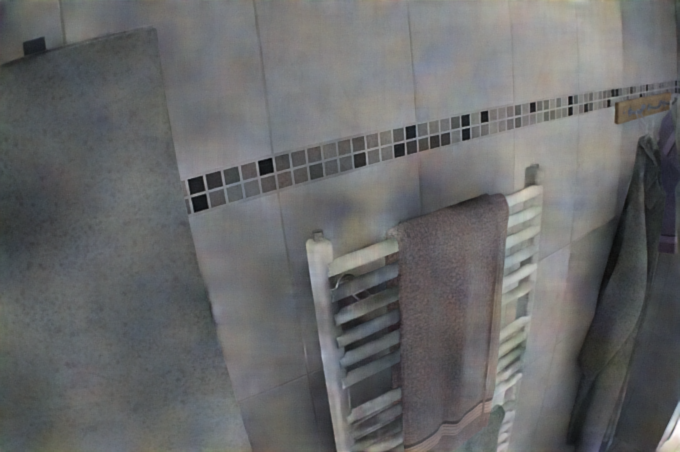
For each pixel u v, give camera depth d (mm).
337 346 717
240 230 671
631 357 1310
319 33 643
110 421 270
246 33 591
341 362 726
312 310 776
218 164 627
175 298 273
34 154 208
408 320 750
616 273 1212
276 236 703
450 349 818
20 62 191
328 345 712
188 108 583
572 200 1093
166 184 252
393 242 710
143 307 264
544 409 1389
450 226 741
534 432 1413
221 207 647
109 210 239
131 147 236
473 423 939
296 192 700
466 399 891
